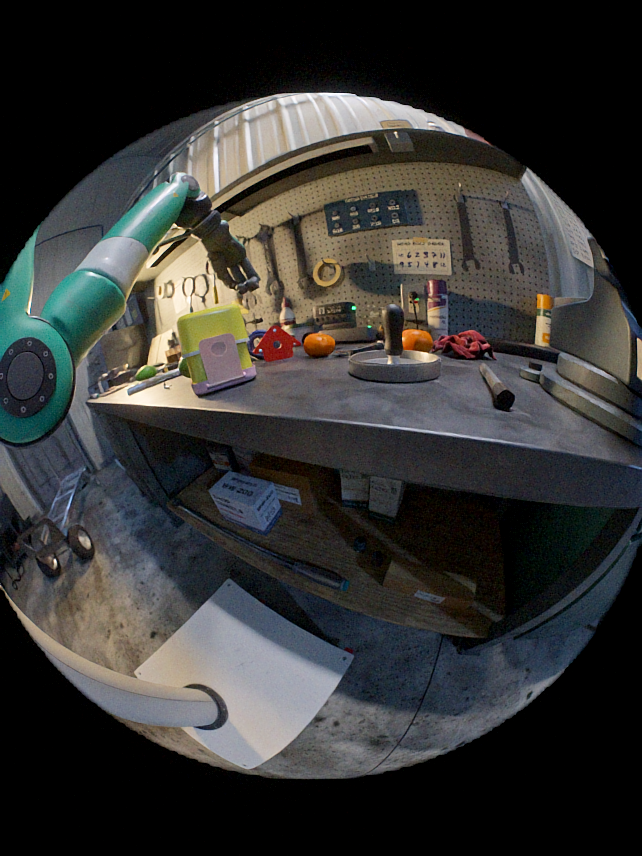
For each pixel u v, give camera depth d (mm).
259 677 321
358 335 606
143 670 262
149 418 347
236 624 456
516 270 375
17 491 870
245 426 210
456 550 653
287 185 493
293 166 349
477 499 901
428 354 269
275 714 227
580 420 103
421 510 863
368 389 213
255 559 764
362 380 244
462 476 128
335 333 636
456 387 195
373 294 667
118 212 1110
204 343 255
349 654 367
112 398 589
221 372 283
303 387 247
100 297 114
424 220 437
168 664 309
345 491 906
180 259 925
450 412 147
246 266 377
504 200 226
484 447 112
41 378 73
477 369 256
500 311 481
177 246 730
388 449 148
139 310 1303
